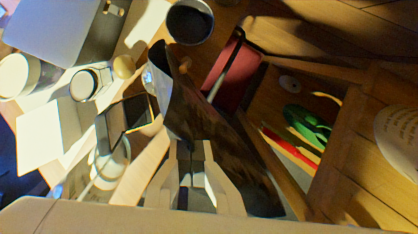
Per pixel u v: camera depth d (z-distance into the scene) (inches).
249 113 30.36
